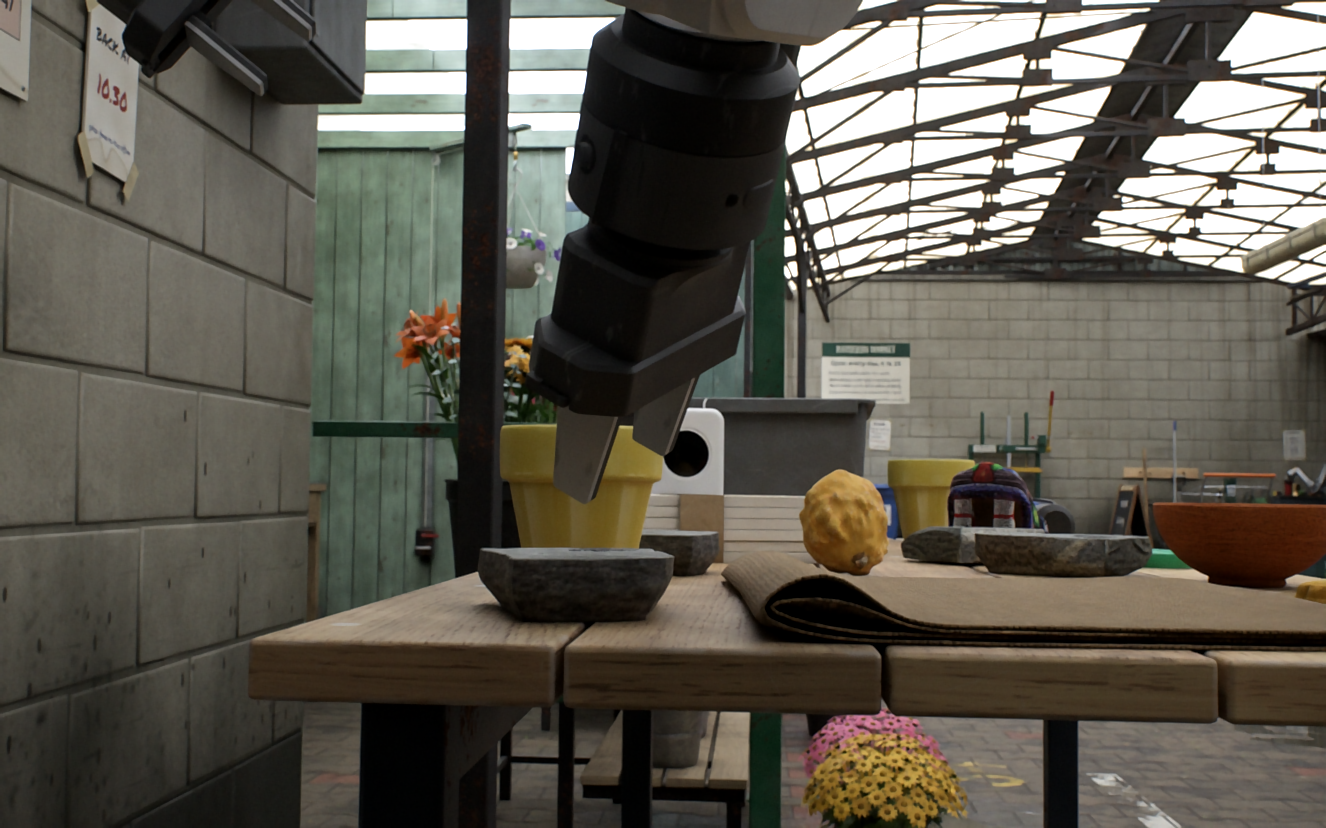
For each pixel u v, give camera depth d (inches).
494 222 94.54
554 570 26.15
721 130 23.34
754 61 23.48
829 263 564.54
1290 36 328.52
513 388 144.33
